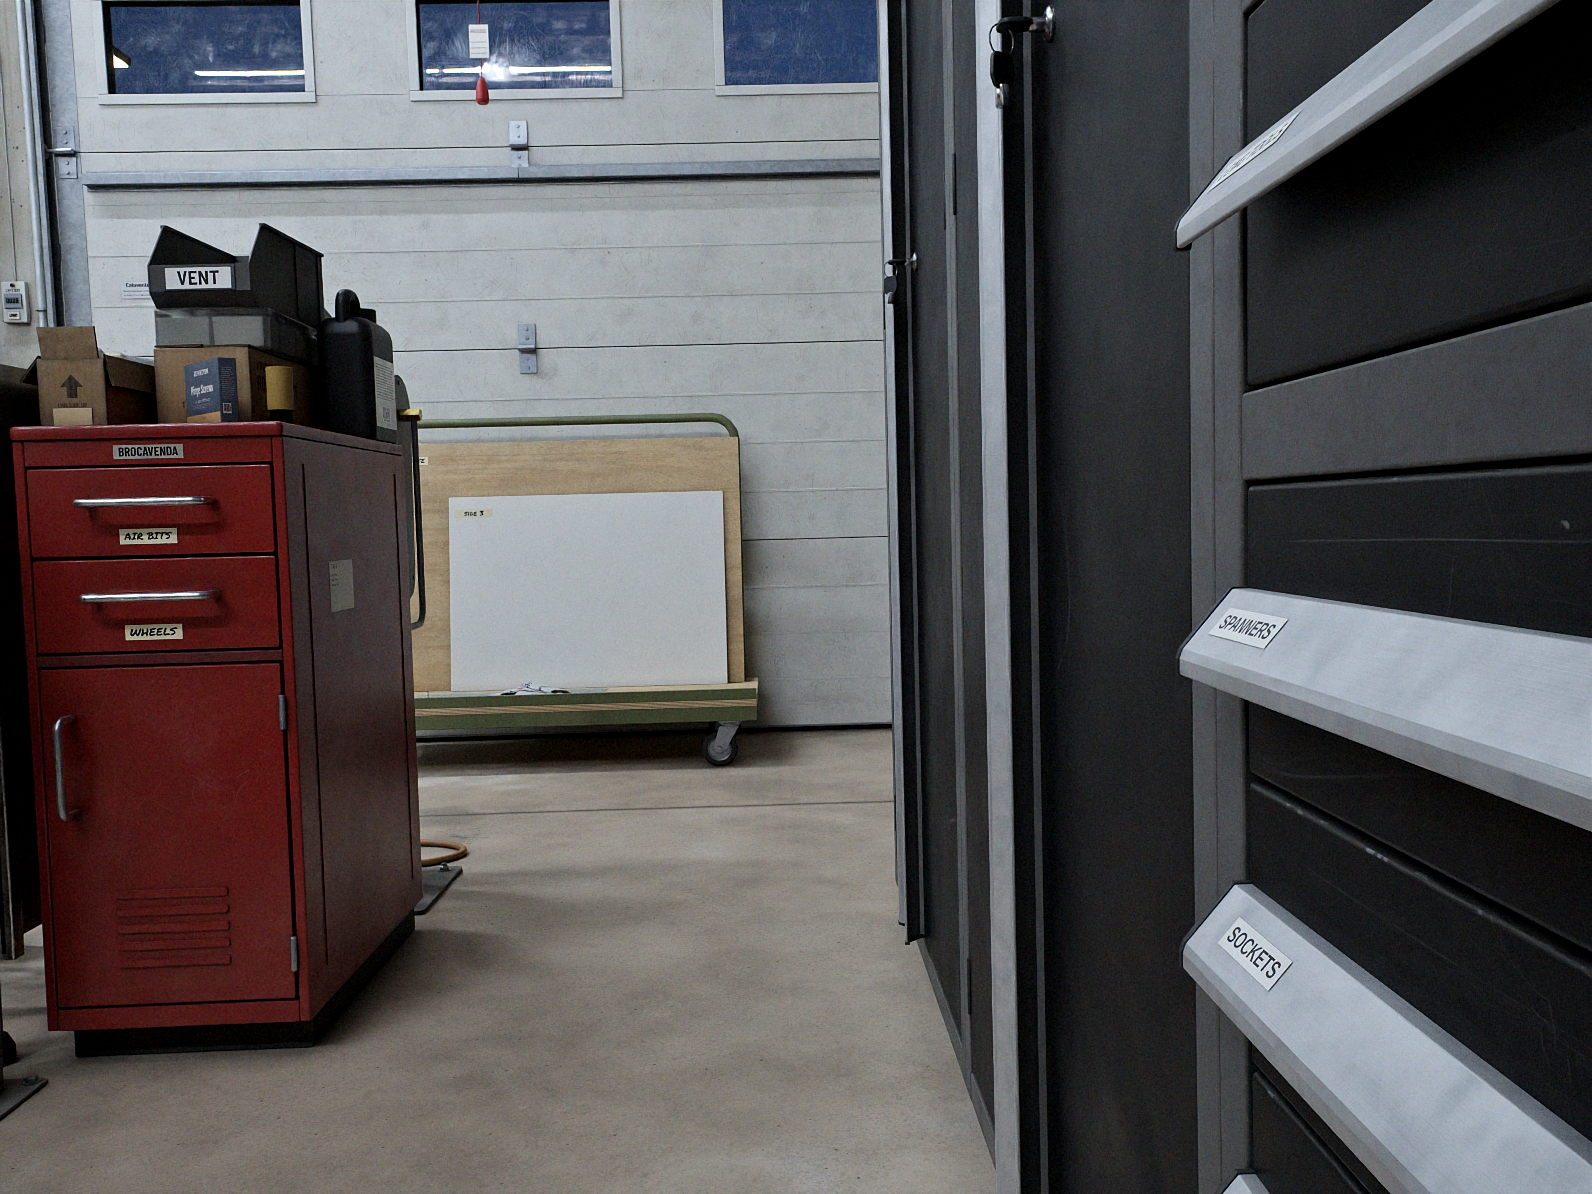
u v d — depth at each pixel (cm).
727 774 351.9
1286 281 49.6
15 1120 156.3
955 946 149.5
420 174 402.5
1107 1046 80.4
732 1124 149.1
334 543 184.2
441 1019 183.2
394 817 209.3
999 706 102.5
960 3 127.1
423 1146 146.1
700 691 358.6
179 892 168.6
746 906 232.0
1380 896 43.3
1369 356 43.8
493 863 266.3
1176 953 65.8
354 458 194.2
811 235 409.2
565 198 407.1
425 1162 142.4
